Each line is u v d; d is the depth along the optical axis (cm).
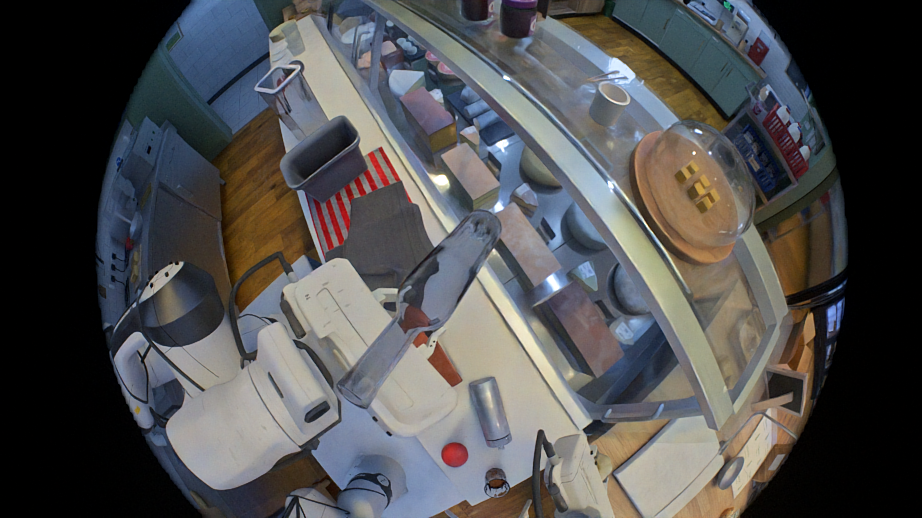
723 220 26.4
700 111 196.6
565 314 68.2
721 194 27.5
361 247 60.7
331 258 62.1
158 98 83.5
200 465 7.7
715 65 160.9
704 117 194.3
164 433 40.1
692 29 154.2
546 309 73.7
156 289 11.3
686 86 208.0
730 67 143.8
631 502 41.4
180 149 110.4
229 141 192.4
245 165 182.8
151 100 75.4
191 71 155.9
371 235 62.1
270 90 48.5
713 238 25.7
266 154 184.3
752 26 82.9
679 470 40.4
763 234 125.8
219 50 170.4
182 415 9.6
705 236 25.8
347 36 113.1
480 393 49.3
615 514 40.7
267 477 73.3
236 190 175.6
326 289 25.2
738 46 115.0
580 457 23.1
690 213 26.6
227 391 13.6
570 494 20.0
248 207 170.0
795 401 25.4
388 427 19.0
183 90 106.5
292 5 120.3
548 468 22.7
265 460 12.7
